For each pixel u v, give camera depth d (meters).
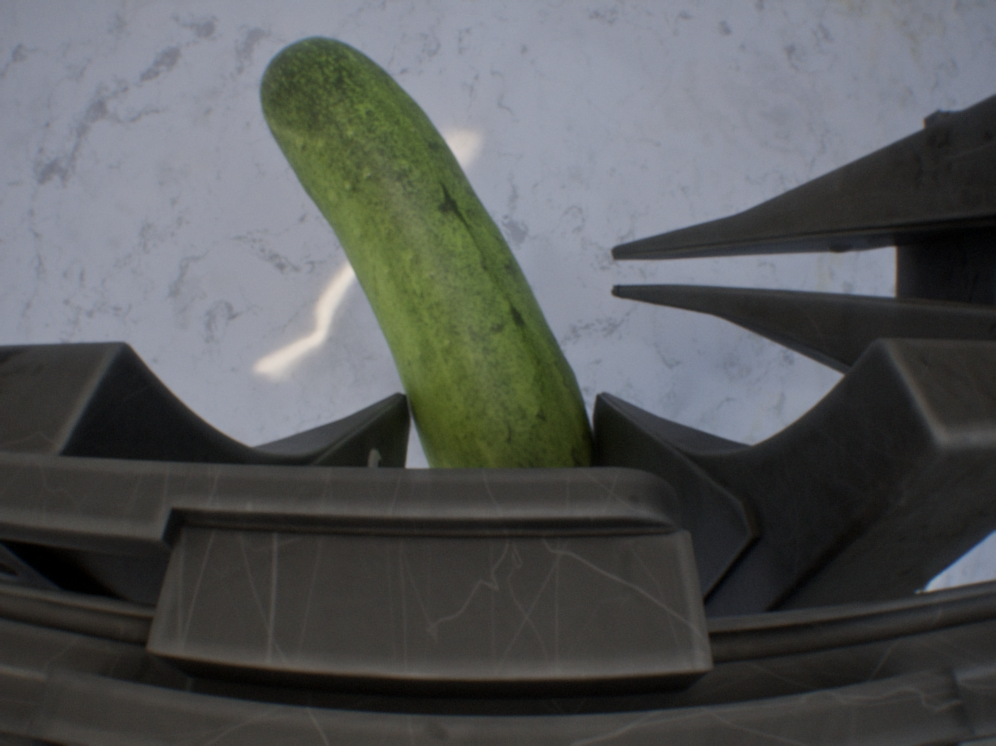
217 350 0.279
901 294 0.138
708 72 0.286
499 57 0.276
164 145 0.265
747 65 0.288
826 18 0.289
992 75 0.303
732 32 0.285
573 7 0.276
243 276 0.276
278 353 0.282
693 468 0.080
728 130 0.291
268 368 0.282
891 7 0.292
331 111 0.140
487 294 0.141
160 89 0.261
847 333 0.099
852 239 0.104
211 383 0.280
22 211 0.260
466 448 0.140
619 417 0.124
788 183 0.297
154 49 0.258
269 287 0.278
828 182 0.098
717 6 0.283
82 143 0.260
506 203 0.285
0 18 0.246
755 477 0.063
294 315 0.281
